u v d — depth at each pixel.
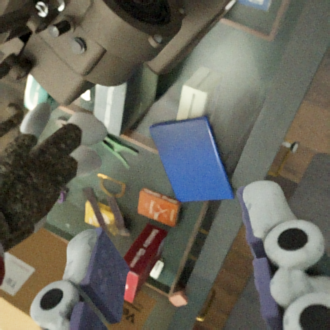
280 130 0.601
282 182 1.765
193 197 0.706
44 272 0.856
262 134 0.616
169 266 1.208
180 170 0.689
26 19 0.336
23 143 0.548
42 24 0.343
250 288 2.138
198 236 1.440
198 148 0.653
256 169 0.649
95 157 0.745
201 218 1.033
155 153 1.023
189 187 0.699
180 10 0.383
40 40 0.389
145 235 0.762
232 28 1.043
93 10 0.331
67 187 1.211
